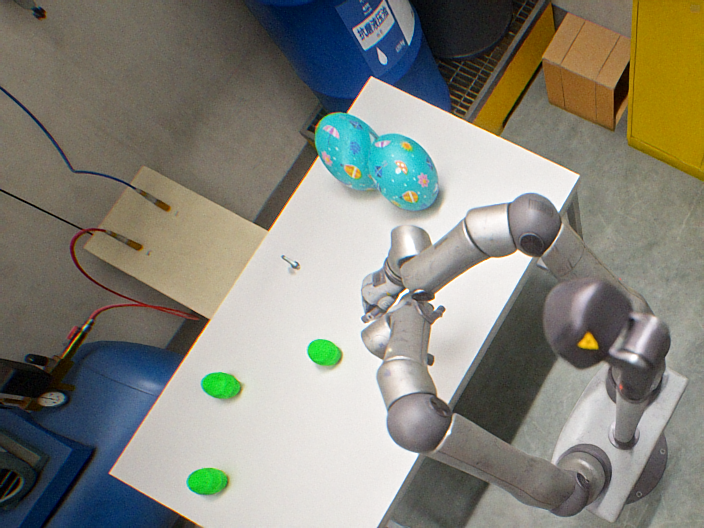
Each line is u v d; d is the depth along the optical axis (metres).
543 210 0.581
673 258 1.959
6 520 1.204
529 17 1.849
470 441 0.599
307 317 1.083
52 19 1.131
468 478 1.839
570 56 1.841
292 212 1.120
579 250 0.646
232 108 1.578
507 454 0.662
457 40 1.742
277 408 1.054
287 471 1.034
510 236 0.601
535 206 0.576
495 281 1.092
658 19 1.434
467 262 0.655
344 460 1.036
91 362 1.285
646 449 1.031
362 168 1.014
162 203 1.332
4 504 1.166
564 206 1.132
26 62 1.127
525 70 1.969
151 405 1.352
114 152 1.356
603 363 1.899
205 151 1.568
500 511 1.820
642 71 1.638
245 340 1.077
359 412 1.051
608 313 0.339
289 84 1.709
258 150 1.723
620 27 1.902
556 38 1.853
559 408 1.875
